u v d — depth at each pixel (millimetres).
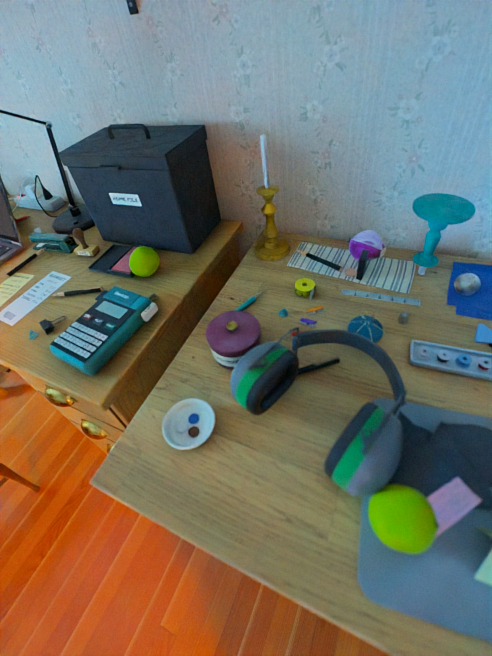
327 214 815
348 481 373
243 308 682
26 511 1179
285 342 616
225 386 568
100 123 910
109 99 844
